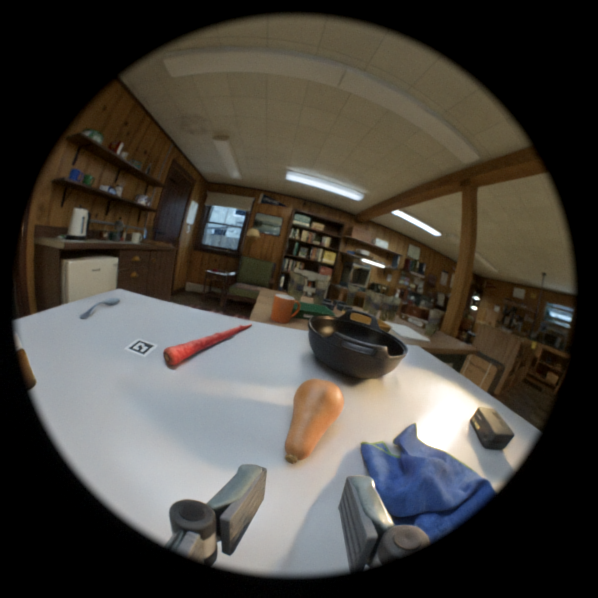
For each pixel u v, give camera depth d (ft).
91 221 2.851
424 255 13.154
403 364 1.555
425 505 0.226
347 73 1.771
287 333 1.811
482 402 0.856
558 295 4.648
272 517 0.268
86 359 0.535
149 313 1.366
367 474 0.454
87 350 0.592
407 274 13.199
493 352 4.902
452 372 1.452
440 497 0.224
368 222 12.129
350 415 0.816
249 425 0.646
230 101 3.169
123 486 0.179
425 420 0.764
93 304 1.062
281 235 11.658
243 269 10.760
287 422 0.713
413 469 0.355
